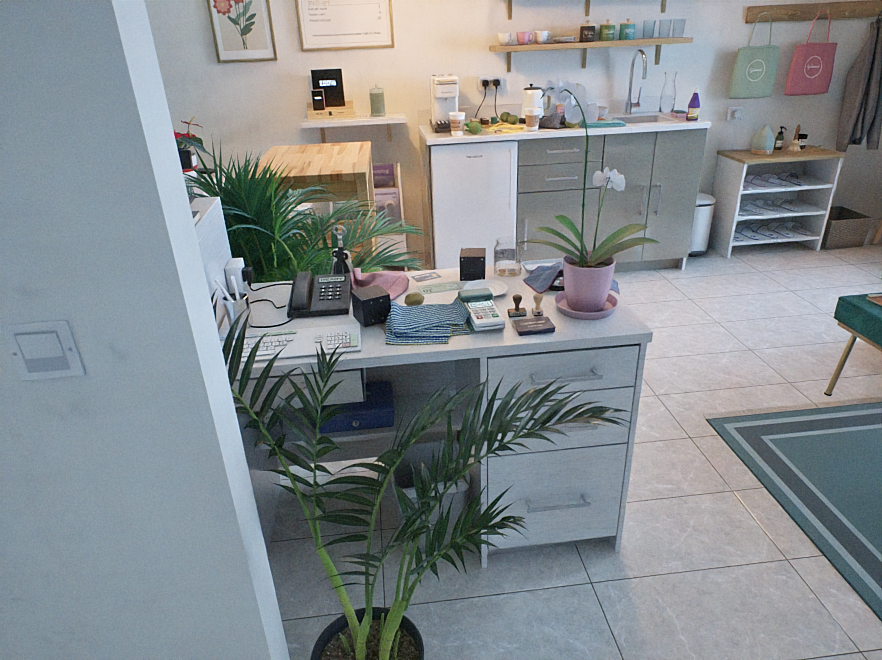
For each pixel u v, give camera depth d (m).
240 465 1.082
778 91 3.983
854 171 4.287
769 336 3.125
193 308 0.890
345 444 2.243
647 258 3.856
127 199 0.787
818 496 2.101
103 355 0.877
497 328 1.600
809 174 4.165
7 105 0.725
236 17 3.449
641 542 1.955
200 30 3.468
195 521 1.026
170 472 0.978
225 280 1.823
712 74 3.889
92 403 0.909
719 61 3.859
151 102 0.789
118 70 0.722
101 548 1.029
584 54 3.745
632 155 3.555
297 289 1.761
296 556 1.957
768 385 2.727
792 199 4.303
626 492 1.815
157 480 0.982
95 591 1.069
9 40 0.697
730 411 2.564
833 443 2.348
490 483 1.742
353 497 1.056
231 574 1.087
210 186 2.039
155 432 0.942
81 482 0.967
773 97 3.996
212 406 0.943
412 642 1.436
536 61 3.738
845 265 3.916
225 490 1.005
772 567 1.851
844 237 4.147
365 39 3.569
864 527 1.971
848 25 3.851
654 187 3.656
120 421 0.927
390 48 3.616
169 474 0.979
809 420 2.481
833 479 2.173
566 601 1.771
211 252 1.695
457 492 1.844
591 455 1.738
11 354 0.855
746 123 4.052
